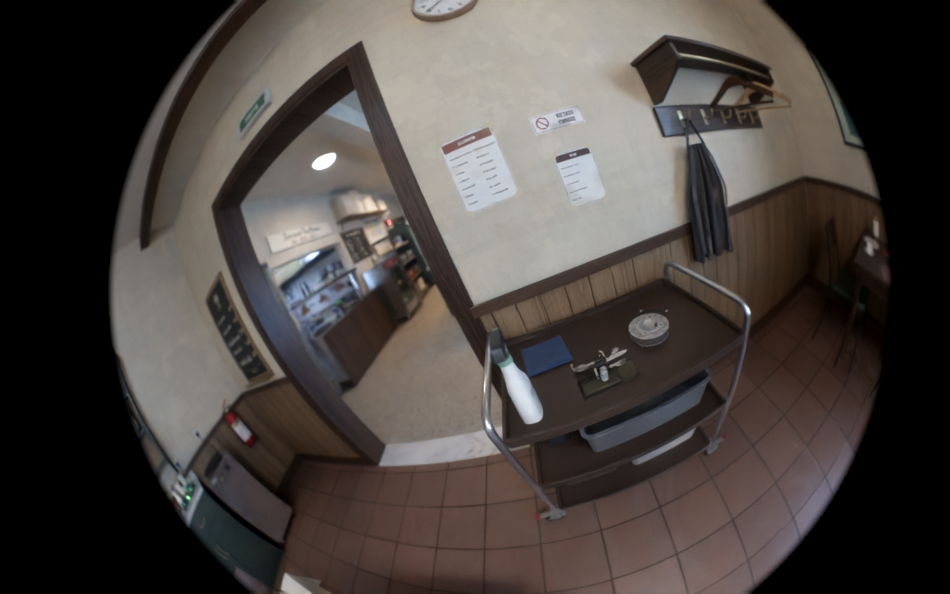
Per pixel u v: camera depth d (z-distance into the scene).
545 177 0.844
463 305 1.009
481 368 2.377
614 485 0.800
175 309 0.737
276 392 1.298
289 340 1.270
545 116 0.757
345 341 3.075
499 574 0.614
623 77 0.670
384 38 0.581
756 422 0.673
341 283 5.023
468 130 0.778
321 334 2.657
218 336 1.137
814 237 0.759
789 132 0.561
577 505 0.777
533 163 0.825
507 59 0.664
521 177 0.845
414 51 0.629
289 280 4.882
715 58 0.407
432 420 1.906
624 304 0.933
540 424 0.599
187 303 0.918
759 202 0.797
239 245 0.978
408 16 0.539
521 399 0.573
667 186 0.837
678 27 0.477
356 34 0.544
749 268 0.963
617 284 0.995
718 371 1.131
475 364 2.481
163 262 0.584
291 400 1.312
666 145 0.771
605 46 0.613
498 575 0.608
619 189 0.853
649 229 0.907
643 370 0.603
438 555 0.763
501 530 0.874
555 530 0.791
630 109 0.726
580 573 0.515
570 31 0.594
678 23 0.461
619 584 0.379
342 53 0.574
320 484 1.363
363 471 1.493
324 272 4.763
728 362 1.127
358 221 4.794
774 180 0.745
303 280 5.040
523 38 0.621
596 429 0.823
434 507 1.102
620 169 0.824
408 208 0.867
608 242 0.930
